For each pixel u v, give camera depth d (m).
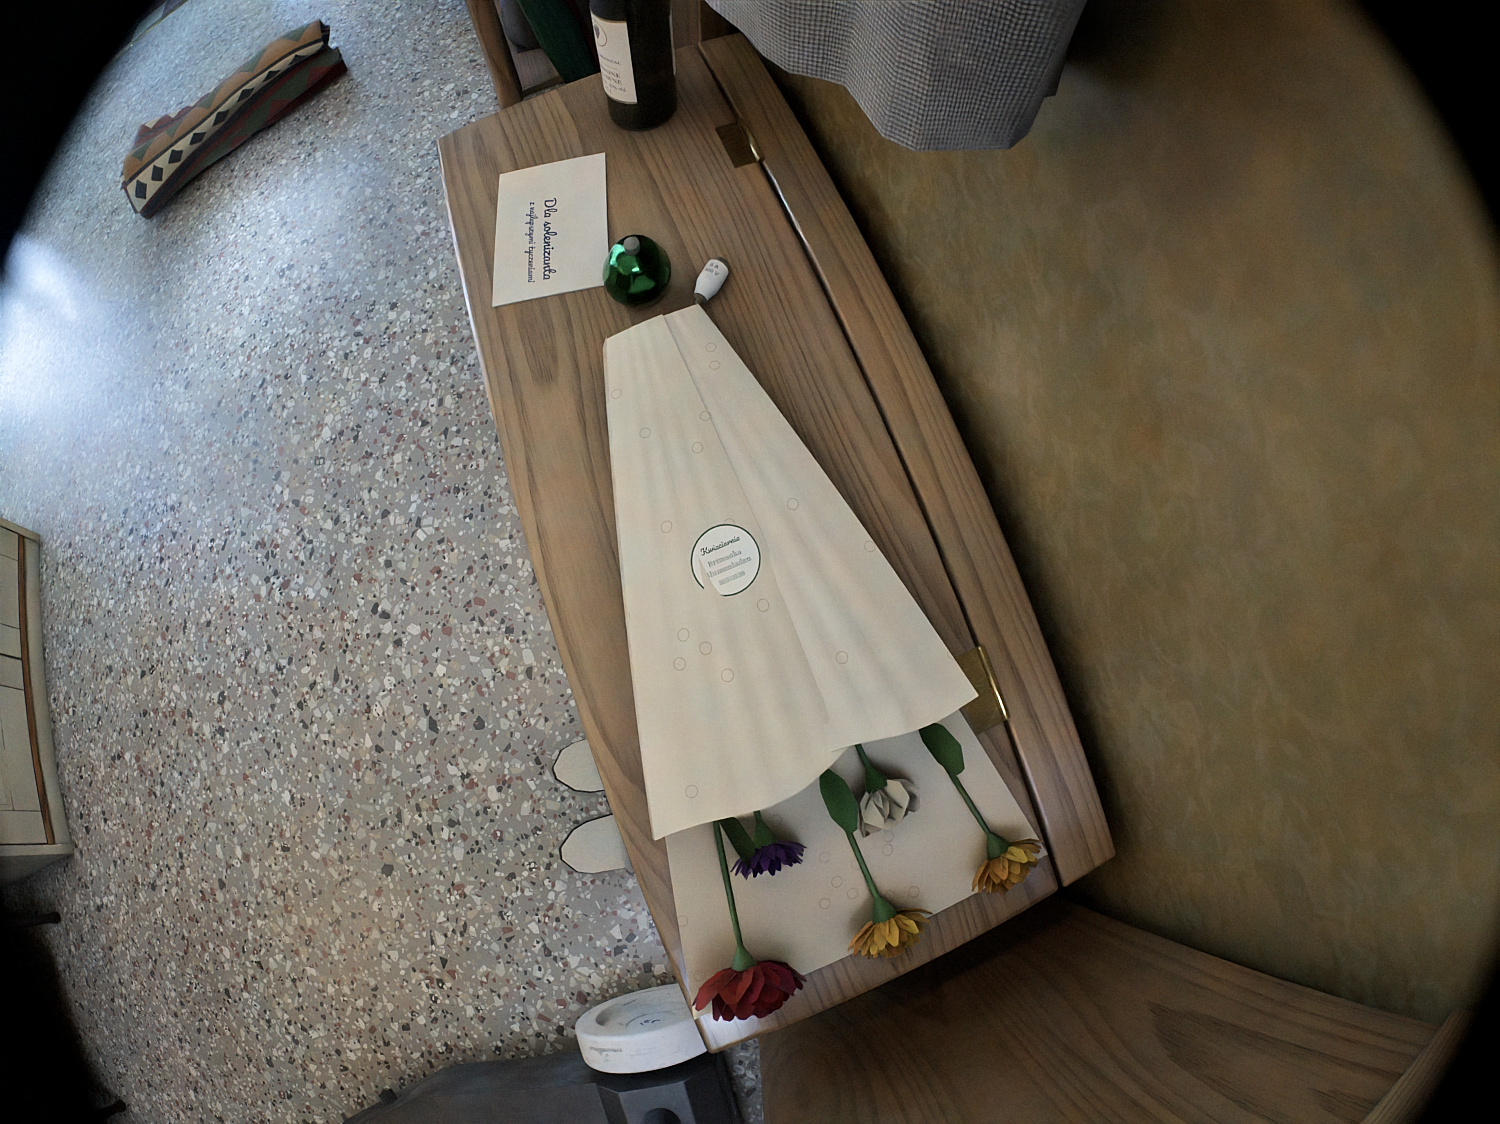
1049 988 0.533
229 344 1.119
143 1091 0.843
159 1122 0.833
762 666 0.505
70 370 1.112
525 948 0.961
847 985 0.538
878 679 0.504
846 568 0.529
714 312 0.634
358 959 0.942
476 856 0.982
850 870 0.554
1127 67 0.276
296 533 1.057
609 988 0.955
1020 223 0.441
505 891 0.975
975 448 0.653
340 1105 0.890
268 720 1.002
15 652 0.892
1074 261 0.403
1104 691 0.558
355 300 1.135
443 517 1.068
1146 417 0.394
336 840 0.975
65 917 0.897
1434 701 0.218
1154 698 0.483
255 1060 0.891
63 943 0.884
